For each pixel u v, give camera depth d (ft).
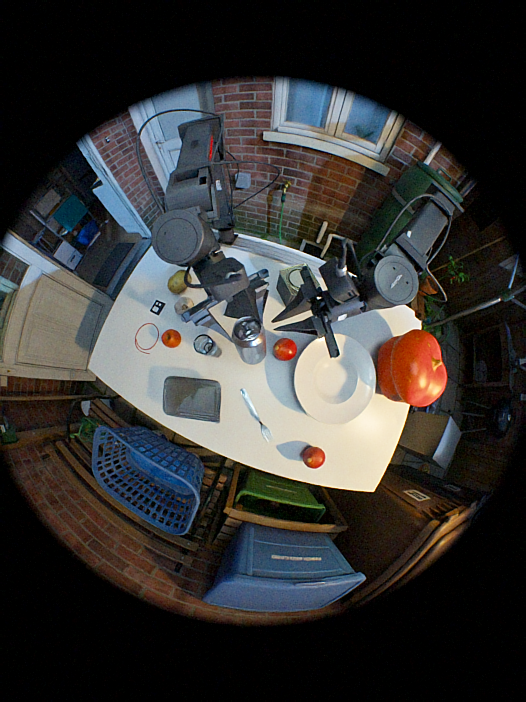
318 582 0.535
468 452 2.495
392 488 1.776
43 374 1.915
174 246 0.447
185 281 0.495
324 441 1.482
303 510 2.663
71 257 4.239
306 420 1.523
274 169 2.483
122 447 2.125
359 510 1.875
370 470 1.398
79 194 6.464
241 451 1.468
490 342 2.750
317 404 1.398
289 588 0.509
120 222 4.306
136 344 1.653
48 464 1.054
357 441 1.472
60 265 2.091
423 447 2.361
